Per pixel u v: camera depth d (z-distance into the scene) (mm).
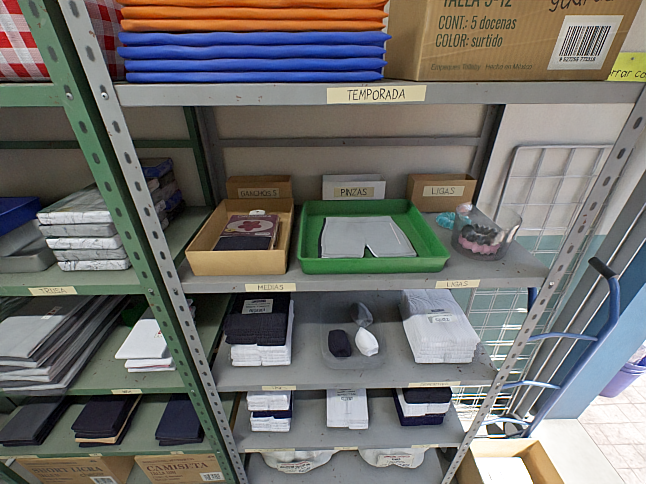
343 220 858
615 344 1284
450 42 465
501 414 1629
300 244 681
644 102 459
